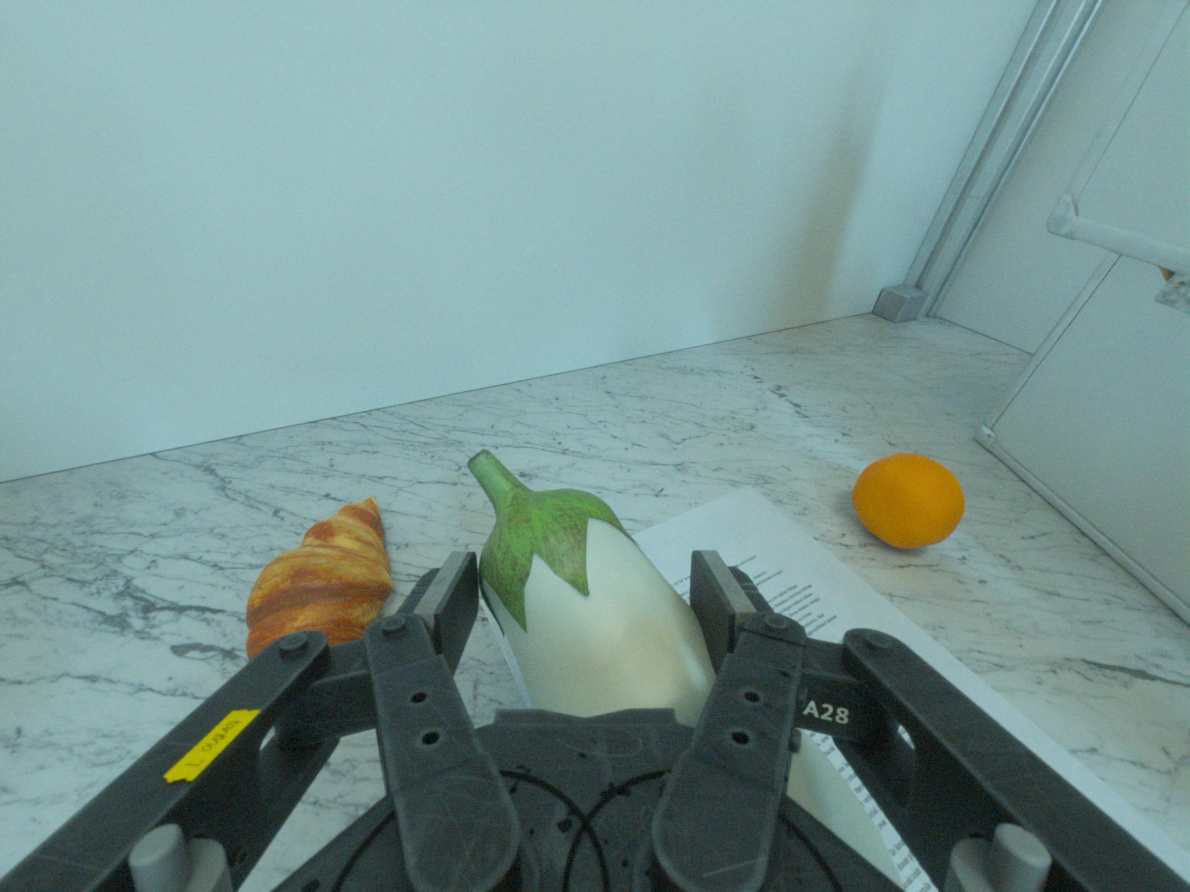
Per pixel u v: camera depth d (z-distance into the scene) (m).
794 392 0.452
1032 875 0.055
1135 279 0.292
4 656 0.226
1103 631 0.261
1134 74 0.246
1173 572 0.273
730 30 0.343
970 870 0.060
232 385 0.341
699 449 0.376
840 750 0.097
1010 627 0.261
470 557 0.137
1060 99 0.472
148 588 0.258
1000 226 0.539
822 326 0.579
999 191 0.524
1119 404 0.299
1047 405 0.343
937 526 0.269
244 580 0.264
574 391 0.436
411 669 0.080
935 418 0.426
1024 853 0.055
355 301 0.343
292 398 0.365
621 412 0.412
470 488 0.330
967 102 0.480
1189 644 0.257
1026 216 0.516
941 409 0.438
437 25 0.274
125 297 0.286
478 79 0.297
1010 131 0.482
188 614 0.247
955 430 0.412
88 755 0.196
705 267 0.461
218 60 0.246
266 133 0.270
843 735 0.094
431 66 0.283
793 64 0.378
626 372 0.469
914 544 0.281
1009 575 0.289
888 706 0.082
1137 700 0.232
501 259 0.370
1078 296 0.323
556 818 0.061
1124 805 0.197
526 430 0.386
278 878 0.169
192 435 0.349
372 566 0.240
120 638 0.235
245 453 0.349
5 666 0.222
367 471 0.339
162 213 0.271
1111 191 0.260
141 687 0.218
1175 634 0.262
